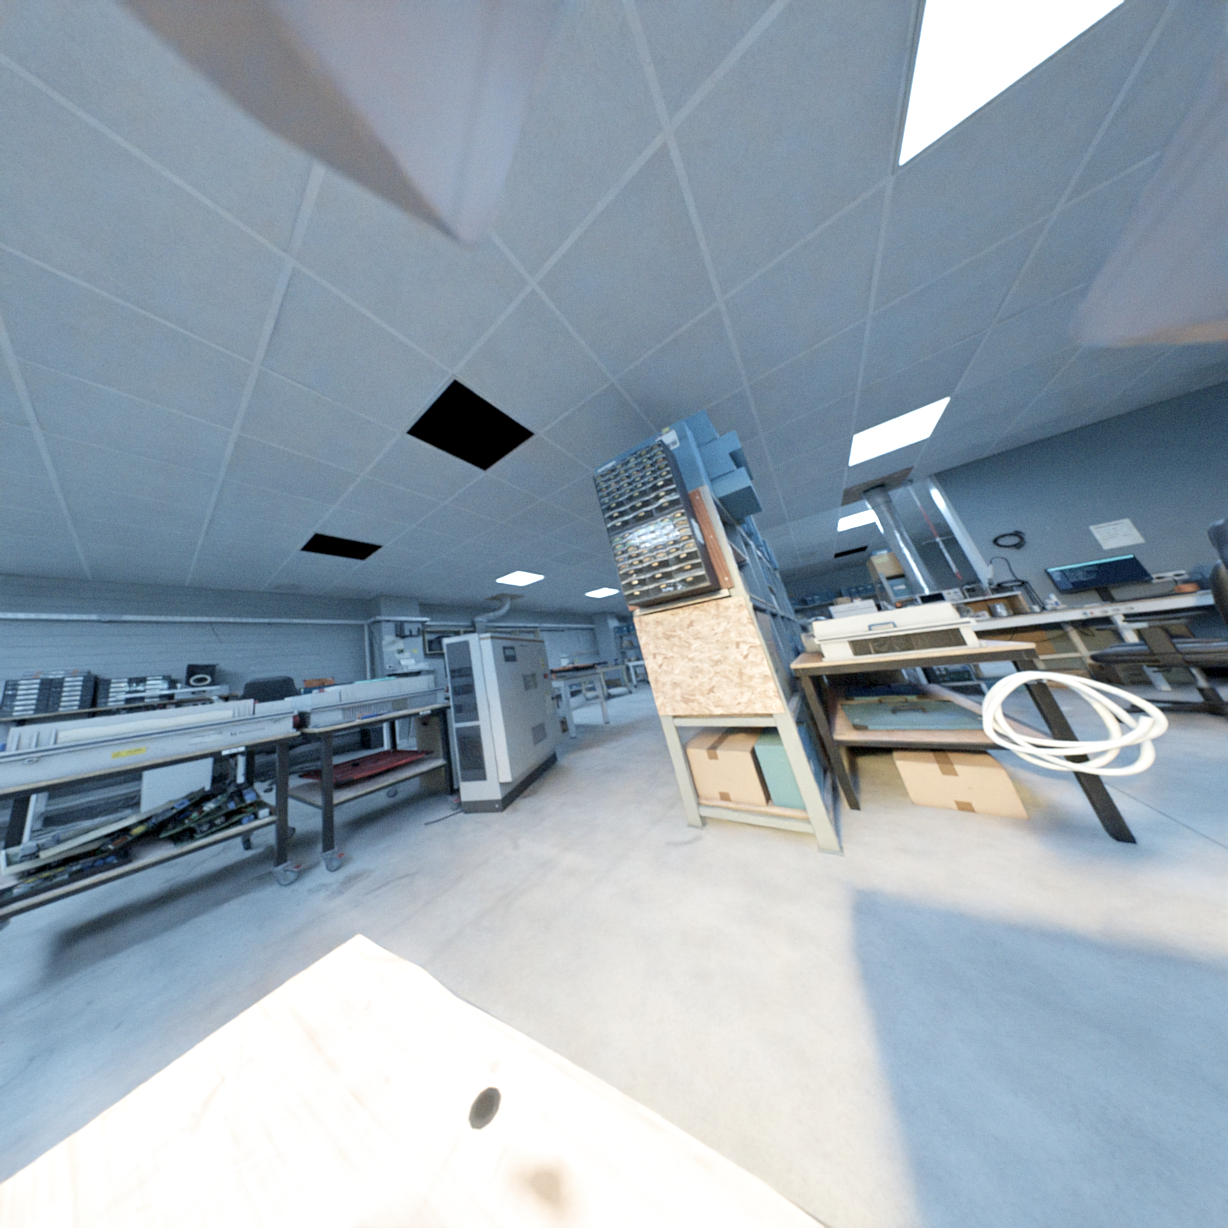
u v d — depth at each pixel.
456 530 3.284
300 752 4.027
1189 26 0.892
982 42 0.869
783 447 2.619
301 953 0.950
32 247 1.006
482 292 1.284
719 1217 0.067
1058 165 1.142
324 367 1.491
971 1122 0.466
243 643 3.973
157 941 1.087
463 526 3.218
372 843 1.581
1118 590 2.756
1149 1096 0.467
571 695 7.891
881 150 1.048
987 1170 0.424
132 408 1.559
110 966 1.003
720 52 0.835
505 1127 0.085
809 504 3.859
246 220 1.011
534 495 2.823
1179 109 1.047
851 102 0.943
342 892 1.218
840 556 6.855
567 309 1.387
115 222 0.978
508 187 1.017
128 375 1.410
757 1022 0.623
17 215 0.941
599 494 1.529
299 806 2.296
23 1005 0.900
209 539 2.817
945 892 0.856
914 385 2.123
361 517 2.801
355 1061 0.105
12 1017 0.866
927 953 0.708
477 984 0.779
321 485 2.309
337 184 0.964
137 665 3.318
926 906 0.823
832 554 6.595
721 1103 0.520
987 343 1.869
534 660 2.484
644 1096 0.541
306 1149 0.086
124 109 0.802
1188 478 2.604
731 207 1.135
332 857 1.384
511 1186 0.075
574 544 4.108
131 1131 0.095
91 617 3.138
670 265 1.281
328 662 4.578
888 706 1.633
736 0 0.770
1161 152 1.143
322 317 1.295
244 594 4.124
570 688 7.621
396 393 1.671
